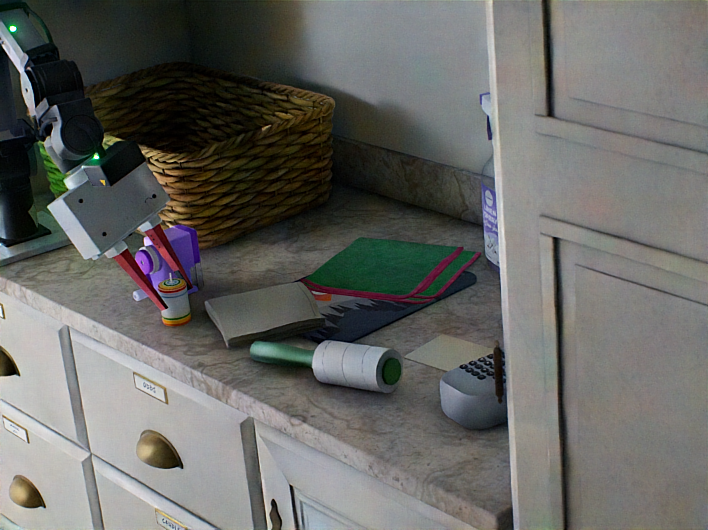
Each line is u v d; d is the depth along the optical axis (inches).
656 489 56.74
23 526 104.12
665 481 56.25
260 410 75.73
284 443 75.57
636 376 55.63
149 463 84.62
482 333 80.40
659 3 49.38
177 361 80.58
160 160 91.43
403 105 96.97
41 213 101.55
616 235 54.26
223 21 108.55
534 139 55.76
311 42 101.87
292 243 94.16
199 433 81.51
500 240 59.21
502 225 58.65
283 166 96.15
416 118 96.44
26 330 93.56
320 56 101.63
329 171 99.89
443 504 66.85
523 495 62.84
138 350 83.19
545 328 58.33
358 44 98.33
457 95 92.94
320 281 87.28
